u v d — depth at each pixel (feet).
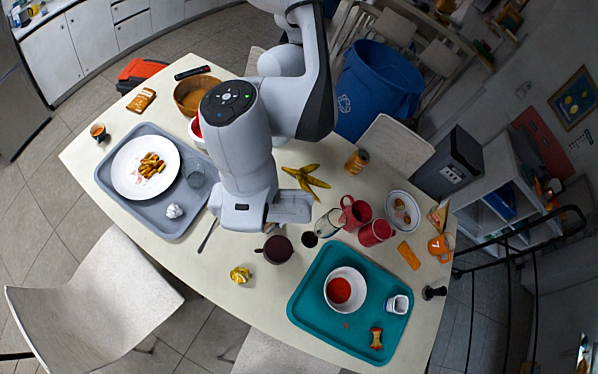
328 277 2.035
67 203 3.541
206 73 3.134
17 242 2.548
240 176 0.965
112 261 2.411
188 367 3.028
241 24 8.502
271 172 1.077
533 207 4.237
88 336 1.734
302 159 2.859
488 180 4.869
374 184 3.007
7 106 2.353
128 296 2.304
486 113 5.005
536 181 3.989
